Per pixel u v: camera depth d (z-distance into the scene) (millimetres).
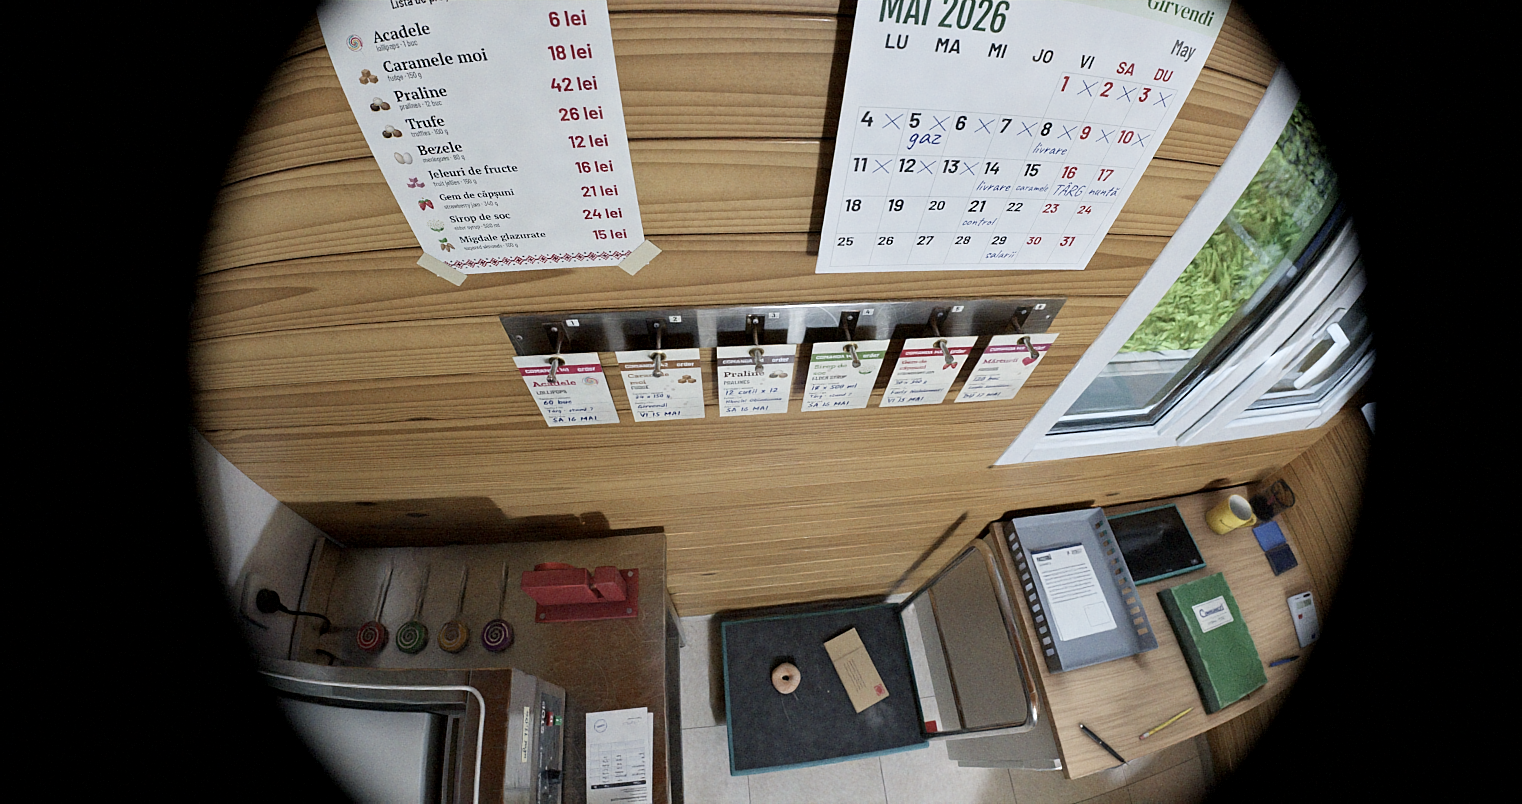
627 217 463
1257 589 1181
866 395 683
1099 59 358
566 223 459
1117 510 1302
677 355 573
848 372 636
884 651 1605
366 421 658
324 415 635
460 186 413
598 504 937
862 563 1434
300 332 513
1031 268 534
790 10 343
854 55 346
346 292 482
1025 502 1200
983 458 970
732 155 428
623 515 988
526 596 937
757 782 1489
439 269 478
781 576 1444
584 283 519
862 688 1524
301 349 534
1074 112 394
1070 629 1108
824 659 1581
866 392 677
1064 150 422
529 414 692
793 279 549
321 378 577
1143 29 339
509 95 361
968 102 381
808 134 421
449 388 625
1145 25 336
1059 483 1131
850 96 370
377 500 840
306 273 455
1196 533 1272
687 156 424
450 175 404
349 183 393
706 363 646
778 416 765
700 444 804
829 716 1485
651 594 960
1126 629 1115
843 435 834
